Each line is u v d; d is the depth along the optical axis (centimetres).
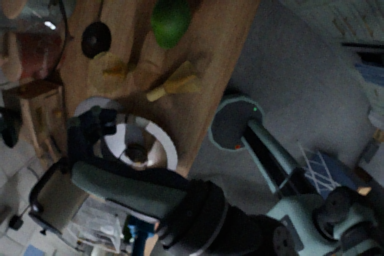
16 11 6.2
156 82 26.2
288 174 55.8
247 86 117.7
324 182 138.6
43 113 19.6
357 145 180.9
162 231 7.0
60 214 22.1
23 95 14.7
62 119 26.6
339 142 166.5
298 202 32.1
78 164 6.6
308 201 31.0
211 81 26.9
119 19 19.4
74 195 28.6
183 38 22.6
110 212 50.6
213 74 26.3
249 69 110.3
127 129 30.7
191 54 24.2
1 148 16.6
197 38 22.7
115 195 7.1
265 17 87.8
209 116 30.6
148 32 21.4
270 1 80.2
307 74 112.6
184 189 8.3
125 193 7.1
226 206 8.4
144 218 7.4
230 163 160.5
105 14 18.4
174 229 6.6
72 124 8.3
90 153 10.8
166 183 8.0
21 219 18.6
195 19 20.9
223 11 20.3
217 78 26.7
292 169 54.7
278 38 96.6
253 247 6.6
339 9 42.8
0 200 14.3
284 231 7.9
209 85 27.3
